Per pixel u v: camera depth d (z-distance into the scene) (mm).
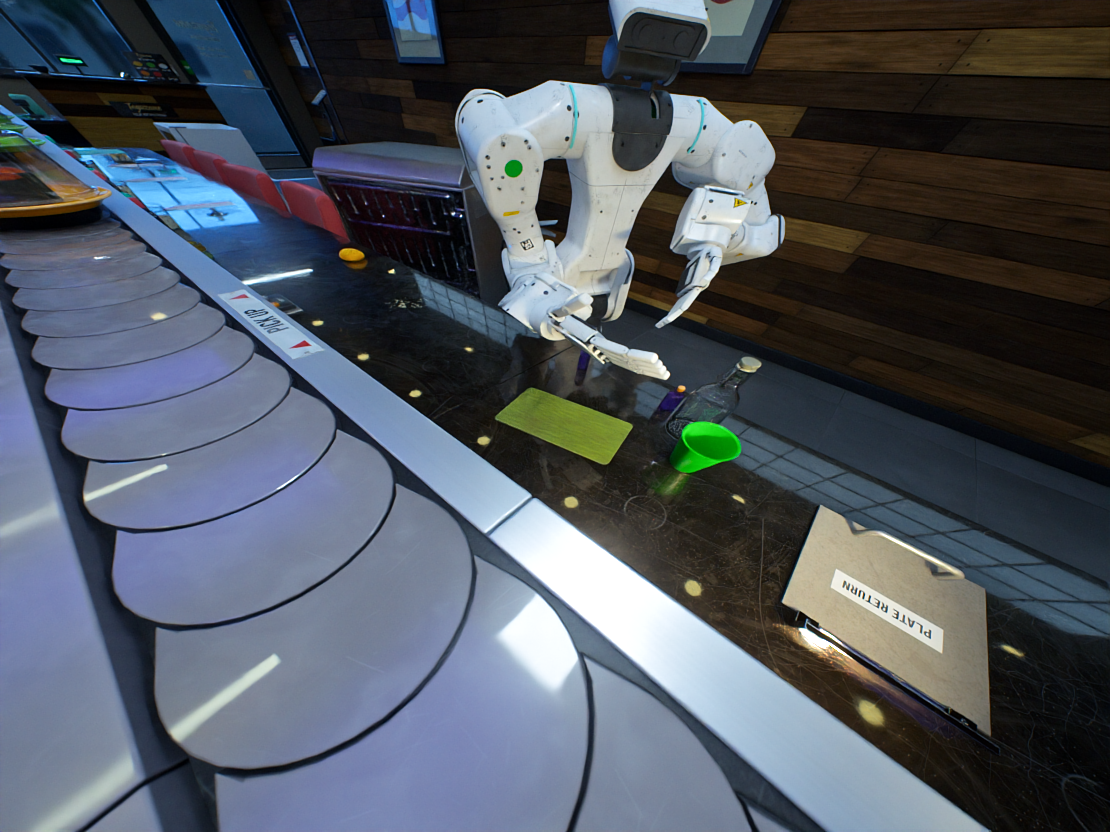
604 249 695
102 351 208
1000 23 857
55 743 85
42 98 2889
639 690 103
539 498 464
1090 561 1122
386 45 2034
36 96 3390
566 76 1551
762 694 102
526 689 102
